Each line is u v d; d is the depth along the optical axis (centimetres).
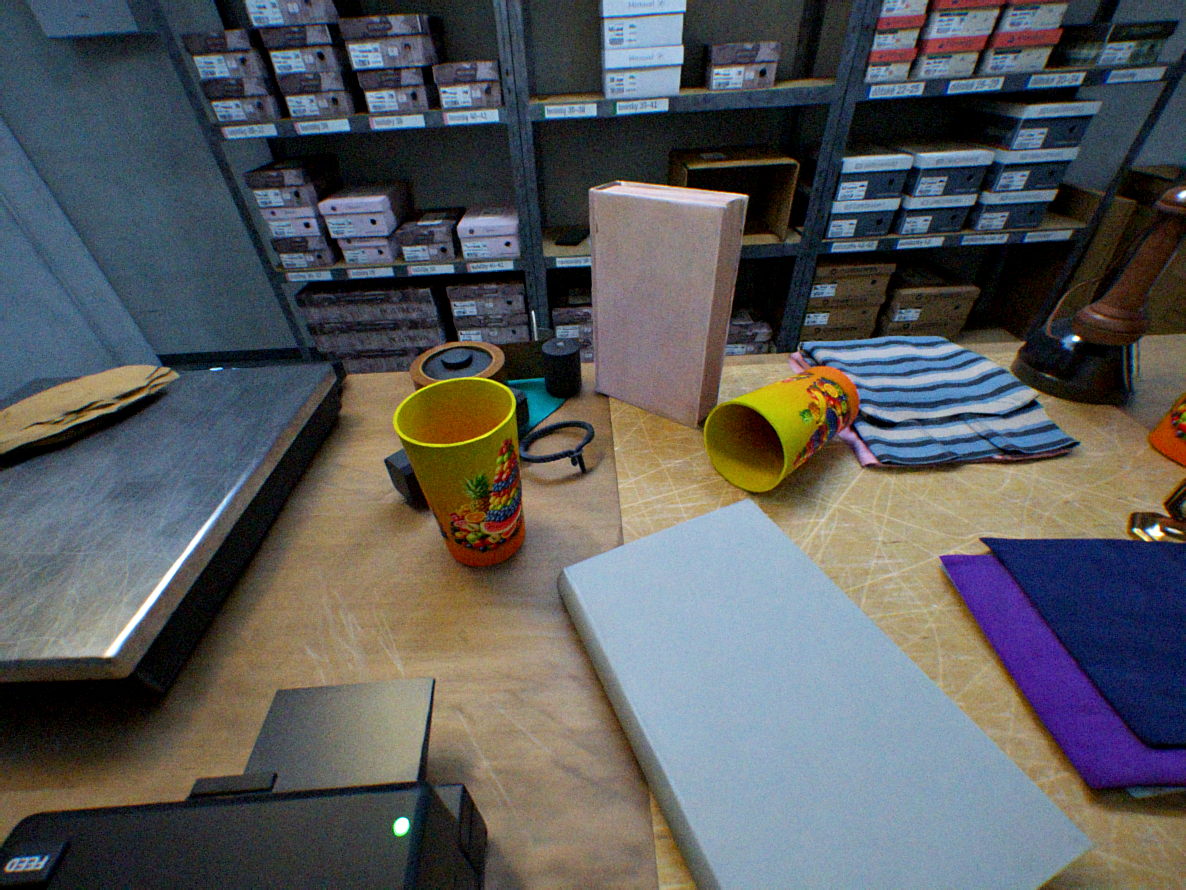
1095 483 41.8
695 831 22.8
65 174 200.7
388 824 16.2
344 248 184.4
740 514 37.4
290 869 15.4
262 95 154.1
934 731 25.3
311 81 152.2
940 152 168.8
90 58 177.7
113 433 43.8
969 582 33.7
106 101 185.6
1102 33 147.5
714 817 23.2
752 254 182.9
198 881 15.3
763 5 169.6
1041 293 205.9
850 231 179.8
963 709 28.8
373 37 145.6
